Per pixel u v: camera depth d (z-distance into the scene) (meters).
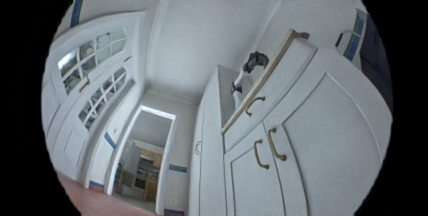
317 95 0.226
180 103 2.683
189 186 1.327
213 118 1.132
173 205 1.076
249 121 0.521
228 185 0.489
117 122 1.306
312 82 0.243
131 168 2.447
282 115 0.338
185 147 1.935
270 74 0.466
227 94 1.206
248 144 0.471
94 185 0.433
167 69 2.223
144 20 1.132
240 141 0.541
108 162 0.961
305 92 0.264
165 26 1.601
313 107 0.233
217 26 1.691
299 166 0.215
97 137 0.778
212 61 2.166
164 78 2.368
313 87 0.237
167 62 2.114
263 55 0.703
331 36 0.465
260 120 0.453
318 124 0.205
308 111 0.248
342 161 0.100
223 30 1.745
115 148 1.229
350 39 0.265
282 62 0.389
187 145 1.983
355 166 0.057
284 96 0.350
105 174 0.796
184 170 1.604
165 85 2.498
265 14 1.479
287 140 0.286
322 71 0.209
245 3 1.372
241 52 2.041
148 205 1.254
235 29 1.729
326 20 0.467
